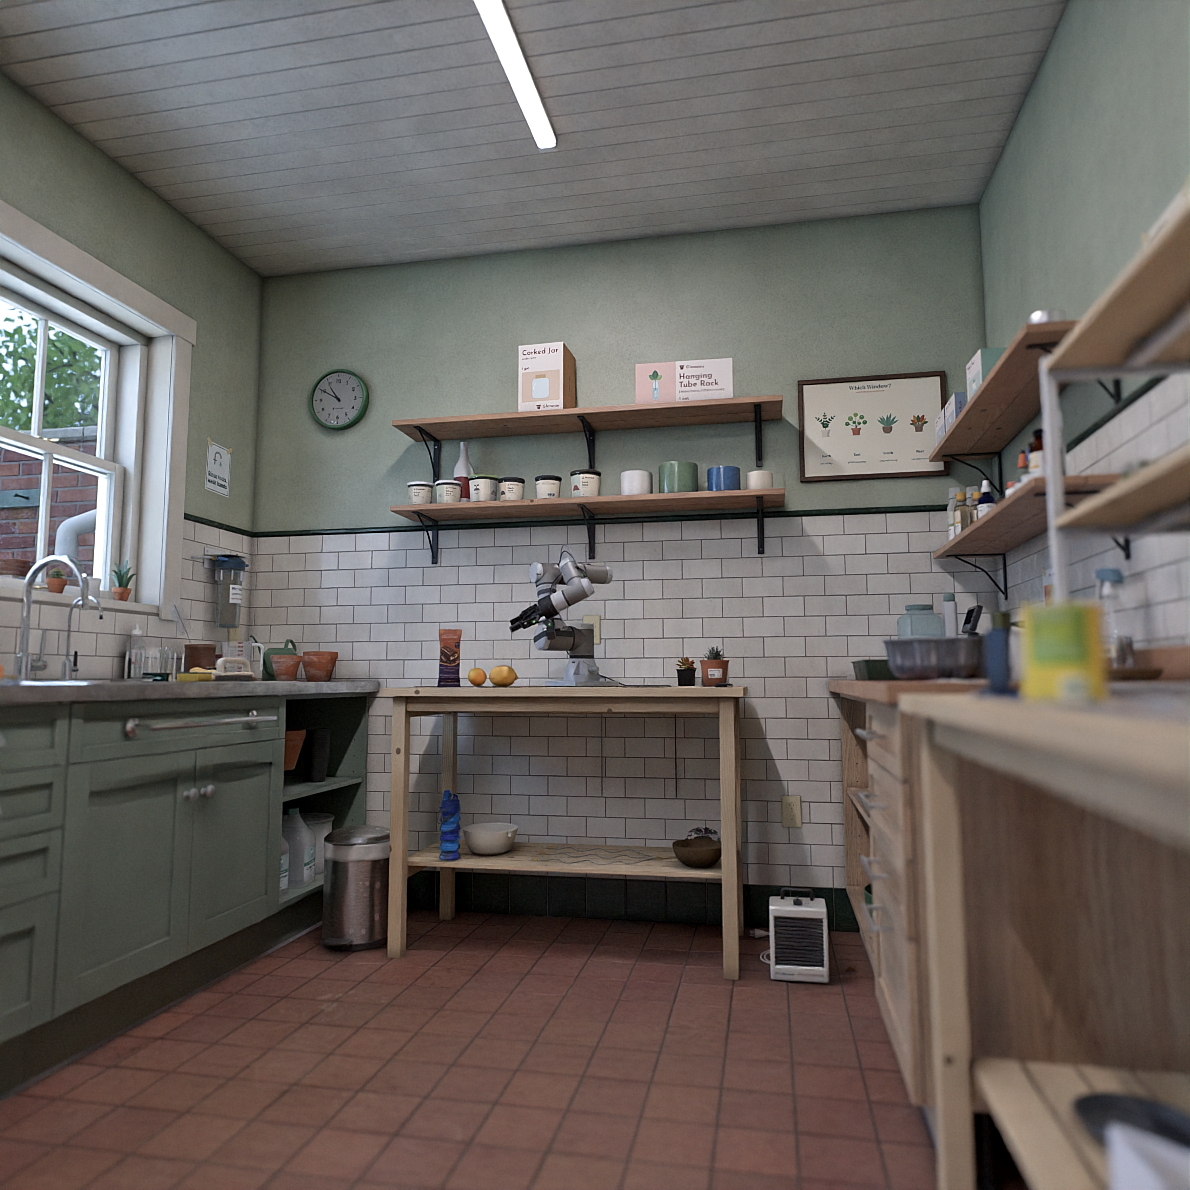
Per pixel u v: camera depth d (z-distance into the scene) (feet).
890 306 10.589
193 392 10.824
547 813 10.791
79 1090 6.182
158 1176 5.109
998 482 9.912
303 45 7.850
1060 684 2.777
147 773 7.228
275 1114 5.835
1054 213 7.832
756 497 9.977
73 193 8.998
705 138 9.220
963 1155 4.331
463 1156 5.311
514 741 10.966
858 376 10.536
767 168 9.766
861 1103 5.959
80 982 6.483
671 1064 6.568
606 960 9.000
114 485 10.083
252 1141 5.492
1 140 8.155
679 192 10.242
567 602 9.186
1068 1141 3.657
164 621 10.197
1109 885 4.851
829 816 10.132
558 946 9.474
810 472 10.565
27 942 6.061
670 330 11.110
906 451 10.365
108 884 6.810
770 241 10.967
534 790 10.853
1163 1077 4.239
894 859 5.471
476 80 8.316
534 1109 5.889
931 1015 4.964
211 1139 5.517
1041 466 6.680
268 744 8.979
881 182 10.048
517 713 10.994
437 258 11.832
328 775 11.332
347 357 11.986
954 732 4.030
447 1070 6.496
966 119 8.918
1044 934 4.891
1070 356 4.500
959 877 4.461
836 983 8.301
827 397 10.614
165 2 7.347
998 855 4.978
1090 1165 3.484
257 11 7.449
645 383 10.344
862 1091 6.133
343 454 11.850
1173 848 4.807
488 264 11.705
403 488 11.624
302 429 12.012
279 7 7.405
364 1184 5.020
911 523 10.278
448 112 8.784
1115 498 3.864
